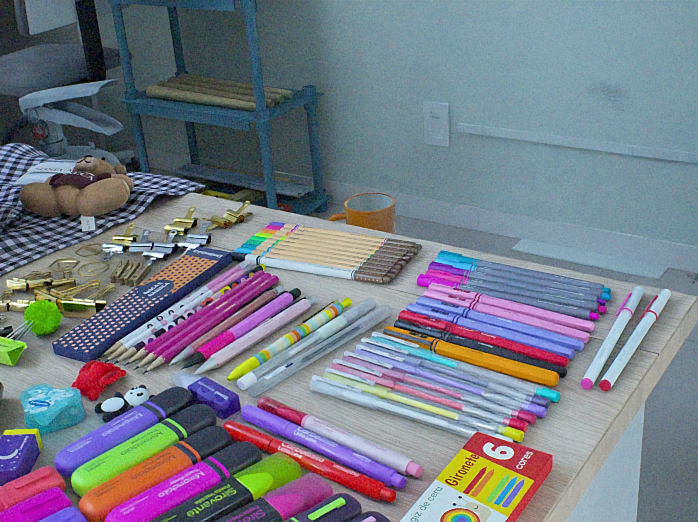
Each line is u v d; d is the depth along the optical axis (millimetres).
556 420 634
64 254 935
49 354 762
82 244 953
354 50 2694
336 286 831
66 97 1515
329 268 846
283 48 2835
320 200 2881
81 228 984
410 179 2767
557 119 2427
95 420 674
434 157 2688
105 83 1485
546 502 563
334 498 561
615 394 655
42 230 984
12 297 859
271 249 892
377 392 669
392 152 2764
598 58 2301
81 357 746
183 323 778
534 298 769
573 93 2374
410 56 2598
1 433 669
